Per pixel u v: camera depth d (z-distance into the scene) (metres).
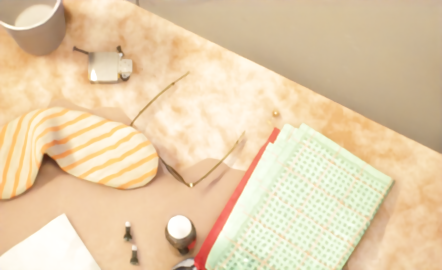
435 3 1.187
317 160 1.273
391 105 1.544
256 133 1.294
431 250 1.258
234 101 1.304
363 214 1.250
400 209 1.270
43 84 1.309
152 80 1.310
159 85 1.309
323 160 1.274
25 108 1.301
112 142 1.281
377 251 1.257
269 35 1.550
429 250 1.258
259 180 1.266
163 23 1.329
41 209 1.268
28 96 1.305
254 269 1.236
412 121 1.557
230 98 1.305
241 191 1.271
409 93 1.467
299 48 1.534
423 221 1.267
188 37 1.325
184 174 1.280
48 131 1.262
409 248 1.258
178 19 1.692
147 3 1.700
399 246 1.259
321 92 1.652
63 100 1.303
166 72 1.313
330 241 1.244
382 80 1.477
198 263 1.232
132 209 1.269
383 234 1.263
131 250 1.256
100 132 1.285
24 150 1.277
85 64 1.315
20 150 1.278
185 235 1.160
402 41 1.327
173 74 1.312
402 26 1.288
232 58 1.318
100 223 1.264
